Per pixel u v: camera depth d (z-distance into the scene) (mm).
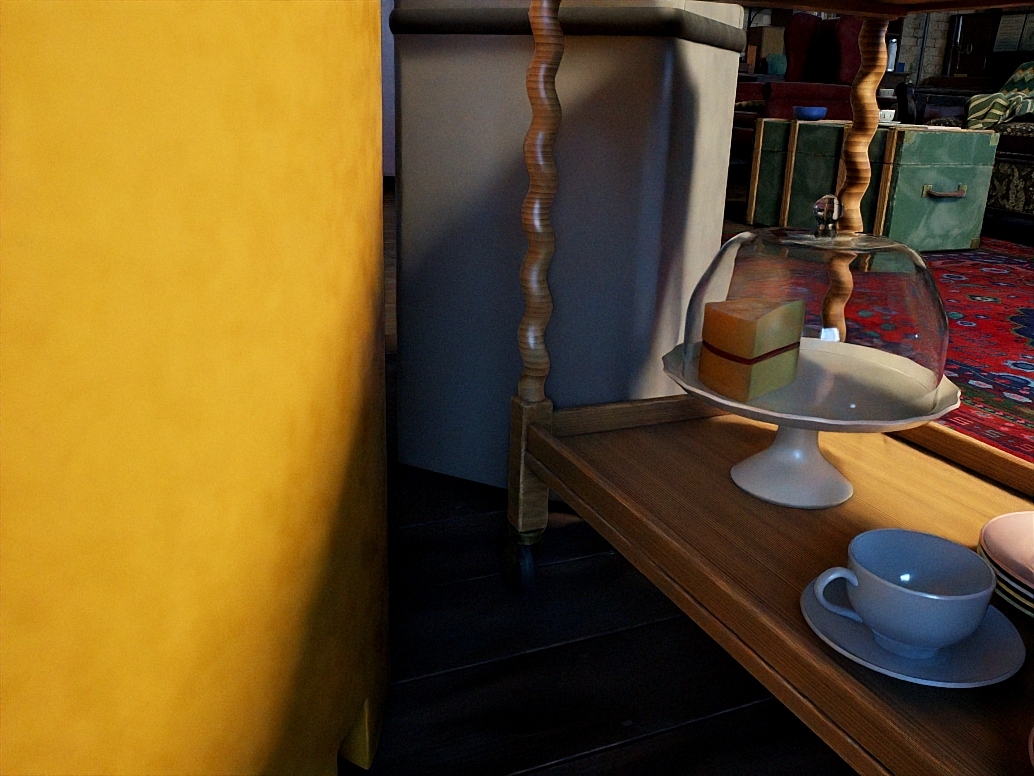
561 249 1084
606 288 1072
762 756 759
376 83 629
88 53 364
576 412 928
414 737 768
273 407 505
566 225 1073
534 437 874
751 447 924
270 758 554
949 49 7975
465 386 1200
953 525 767
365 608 677
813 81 5857
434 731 776
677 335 1189
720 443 932
